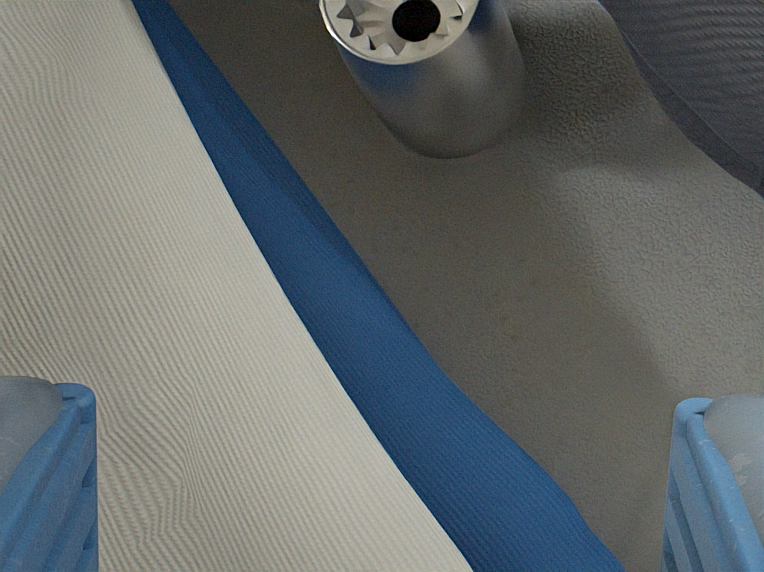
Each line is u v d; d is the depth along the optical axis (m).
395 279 0.311
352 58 0.279
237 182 0.293
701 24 0.213
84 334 0.250
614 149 0.316
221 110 0.313
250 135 0.312
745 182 0.241
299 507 0.240
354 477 0.243
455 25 0.277
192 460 0.243
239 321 0.252
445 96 0.289
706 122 0.220
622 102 0.319
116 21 0.274
